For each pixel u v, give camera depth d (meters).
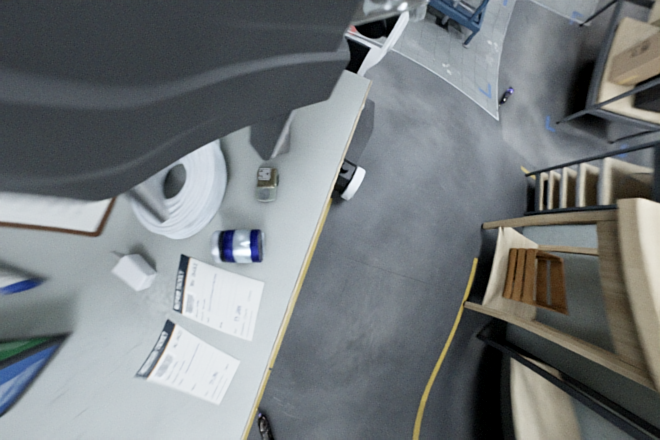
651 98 1.768
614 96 1.815
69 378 0.226
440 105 1.537
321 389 1.063
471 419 1.210
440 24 1.803
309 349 1.099
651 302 0.612
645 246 0.647
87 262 0.242
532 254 1.028
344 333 1.148
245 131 0.321
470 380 1.254
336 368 1.105
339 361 1.116
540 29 2.136
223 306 0.277
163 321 0.252
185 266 0.274
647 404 0.940
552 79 2.058
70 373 0.226
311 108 0.347
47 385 0.223
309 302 1.141
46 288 0.233
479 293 1.365
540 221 0.914
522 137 1.788
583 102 2.088
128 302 0.245
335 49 0.056
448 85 1.622
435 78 1.597
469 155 1.516
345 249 1.218
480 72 1.810
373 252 1.245
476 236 1.417
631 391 0.965
